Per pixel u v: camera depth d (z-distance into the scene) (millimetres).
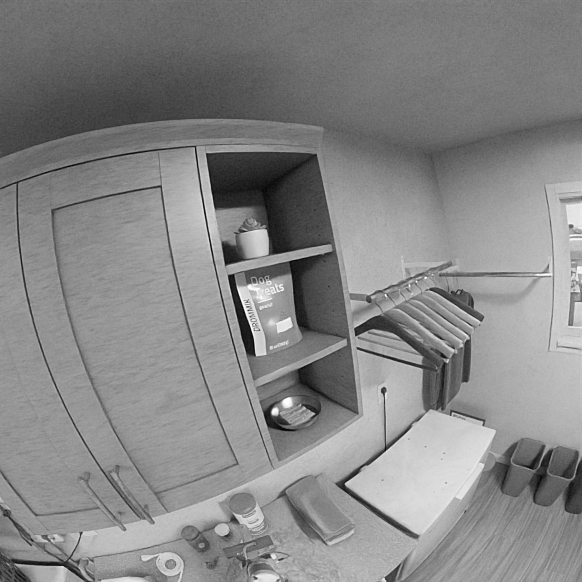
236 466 470
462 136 1120
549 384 1022
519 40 272
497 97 625
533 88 476
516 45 298
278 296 647
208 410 451
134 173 365
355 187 1084
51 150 263
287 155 542
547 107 572
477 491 1170
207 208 439
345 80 623
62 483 269
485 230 1322
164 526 637
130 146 352
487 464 1198
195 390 439
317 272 677
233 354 471
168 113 618
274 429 662
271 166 601
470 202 1361
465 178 1338
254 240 613
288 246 766
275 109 765
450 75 548
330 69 559
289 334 655
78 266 330
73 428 302
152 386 397
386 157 1211
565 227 901
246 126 449
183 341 429
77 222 324
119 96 446
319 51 473
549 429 979
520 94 551
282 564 545
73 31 180
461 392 1668
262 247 627
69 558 314
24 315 268
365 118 918
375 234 1152
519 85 493
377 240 1159
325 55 492
